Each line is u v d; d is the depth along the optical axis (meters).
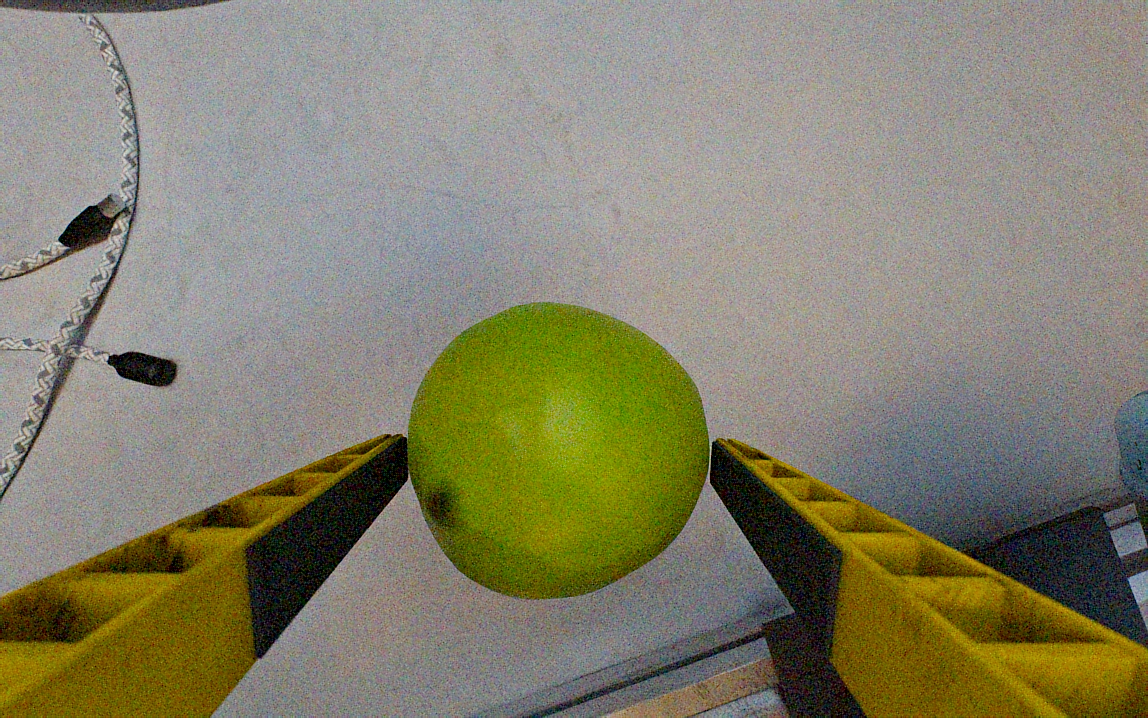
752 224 0.301
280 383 0.279
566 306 0.110
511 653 0.273
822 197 0.305
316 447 0.277
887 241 0.304
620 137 0.302
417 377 0.283
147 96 0.290
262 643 0.061
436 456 0.095
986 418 0.297
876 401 0.295
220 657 0.055
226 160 0.289
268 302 0.283
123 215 0.277
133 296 0.280
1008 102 0.316
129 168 0.280
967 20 0.320
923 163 0.310
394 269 0.288
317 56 0.297
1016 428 0.298
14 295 0.277
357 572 0.272
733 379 0.292
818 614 0.065
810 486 0.086
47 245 0.272
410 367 0.284
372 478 0.094
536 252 0.293
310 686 0.266
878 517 0.071
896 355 0.298
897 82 0.314
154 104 0.290
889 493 0.291
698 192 0.301
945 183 0.309
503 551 0.090
